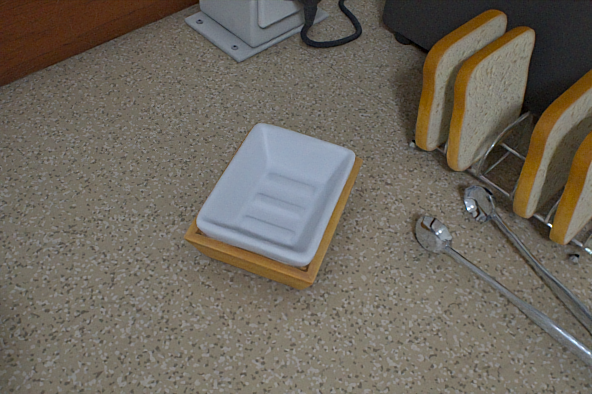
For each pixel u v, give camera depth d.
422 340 0.376
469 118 0.419
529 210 0.420
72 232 0.416
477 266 0.396
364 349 0.370
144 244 0.412
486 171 0.466
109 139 0.478
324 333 0.376
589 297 0.405
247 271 0.403
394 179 0.467
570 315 0.395
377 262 0.414
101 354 0.358
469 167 0.464
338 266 0.410
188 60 0.552
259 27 0.541
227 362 0.359
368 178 0.466
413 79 0.553
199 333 0.371
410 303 0.394
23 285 0.386
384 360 0.366
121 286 0.389
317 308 0.387
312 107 0.518
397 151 0.488
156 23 0.588
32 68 0.521
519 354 0.374
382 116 0.516
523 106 0.512
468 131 0.429
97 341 0.363
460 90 0.398
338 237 0.426
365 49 0.580
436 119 0.445
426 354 0.370
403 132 0.504
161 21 0.591
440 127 0.458
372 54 0.575
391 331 0.379
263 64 0.554
